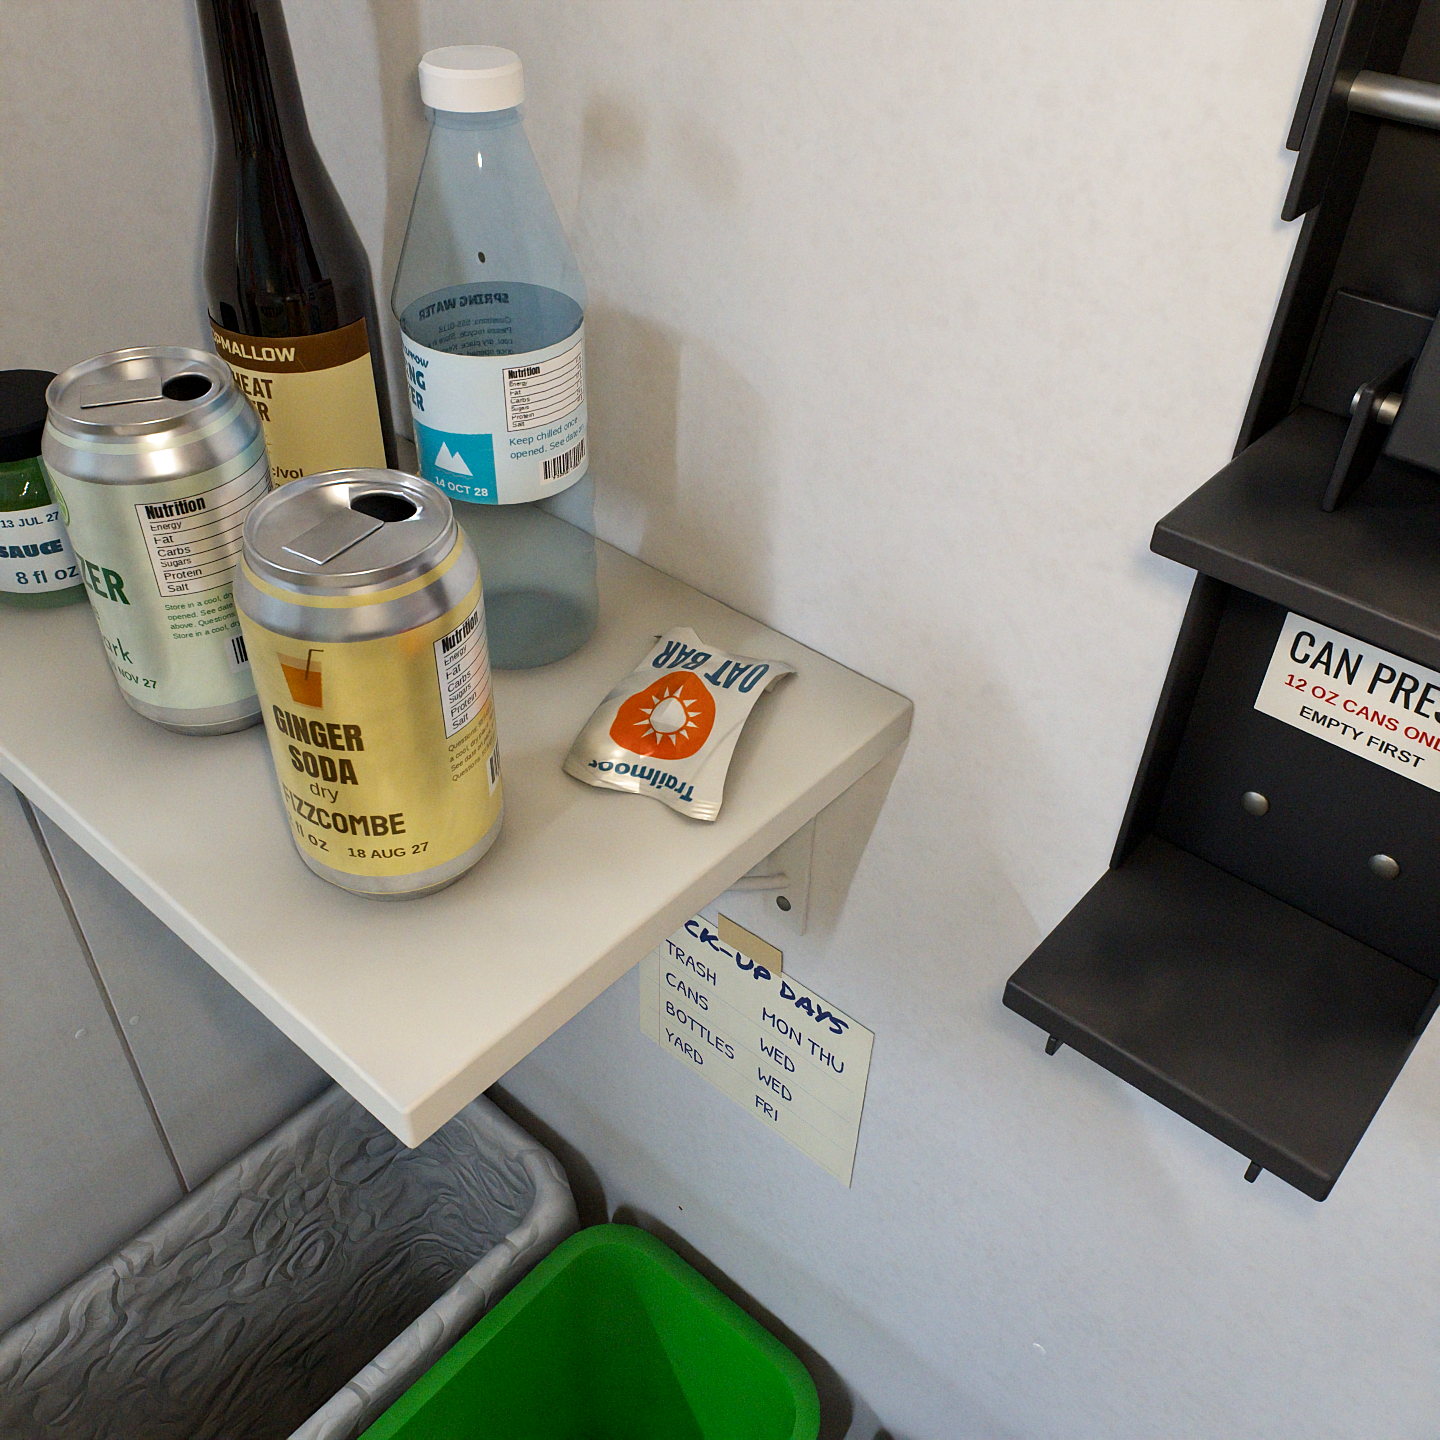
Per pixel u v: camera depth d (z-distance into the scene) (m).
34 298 0.572
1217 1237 0.535
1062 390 0.401
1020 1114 0.582
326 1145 0.962
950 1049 0.594
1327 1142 0.362
